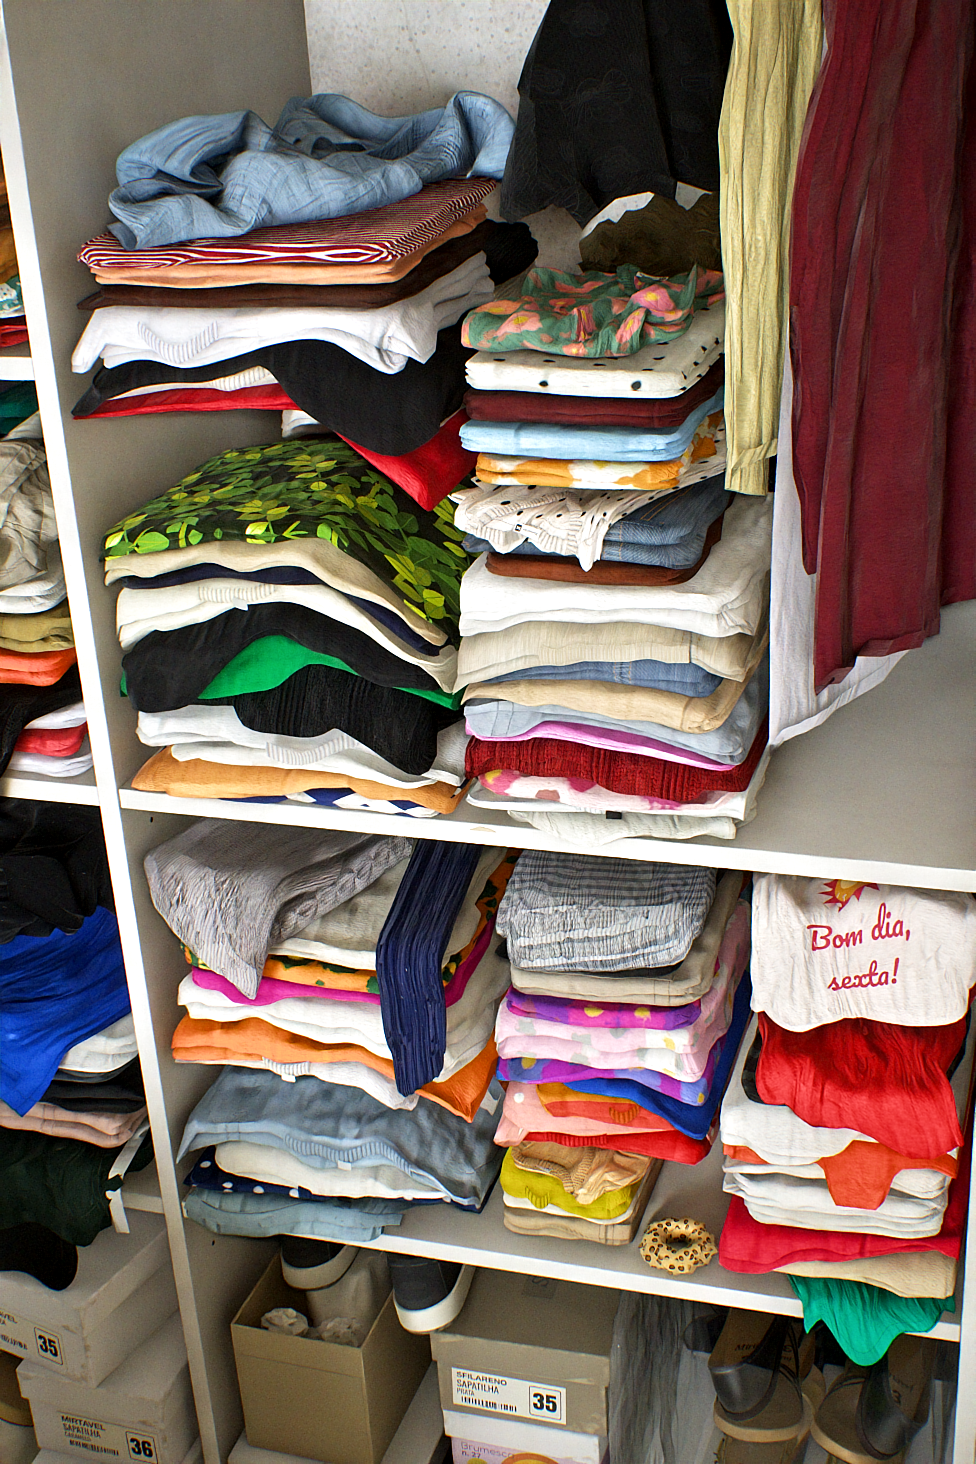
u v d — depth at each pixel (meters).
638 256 1.714
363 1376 1.901
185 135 1.489
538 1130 1.729
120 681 1.665
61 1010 1.838
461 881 1.720
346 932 1.724
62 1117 1.877
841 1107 1.576
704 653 1.464
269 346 1.483
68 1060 1.816
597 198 1.436
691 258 1.706
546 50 1.398
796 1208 1.646
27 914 1.842
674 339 1.485
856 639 1.524
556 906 1.620
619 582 1.462
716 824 1.530
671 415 1.418
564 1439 1.907
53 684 1.695
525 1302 1.920
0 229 1.531
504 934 1.631
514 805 1.558
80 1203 1.840
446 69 1.887
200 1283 1.909
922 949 1.584
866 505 1.483
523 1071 1.715
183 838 1.737
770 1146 1.622
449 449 1.539
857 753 1.655
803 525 1.479
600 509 1.444
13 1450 2.067
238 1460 1.978
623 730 1.514
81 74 1.524
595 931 1.604
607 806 1.535
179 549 1.574
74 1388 1.950
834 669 1.479
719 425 1.595
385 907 1.751
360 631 1.559
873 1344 1.665
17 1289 1.928
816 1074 1.584
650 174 1.437
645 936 1.593
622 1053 1.677
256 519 1.558
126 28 1.584
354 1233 1.786
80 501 1.578
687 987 1.639
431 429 1.477
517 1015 1.693
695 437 1.491
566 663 1.498
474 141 1.606
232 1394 2.003
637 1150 1.715
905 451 1.478
